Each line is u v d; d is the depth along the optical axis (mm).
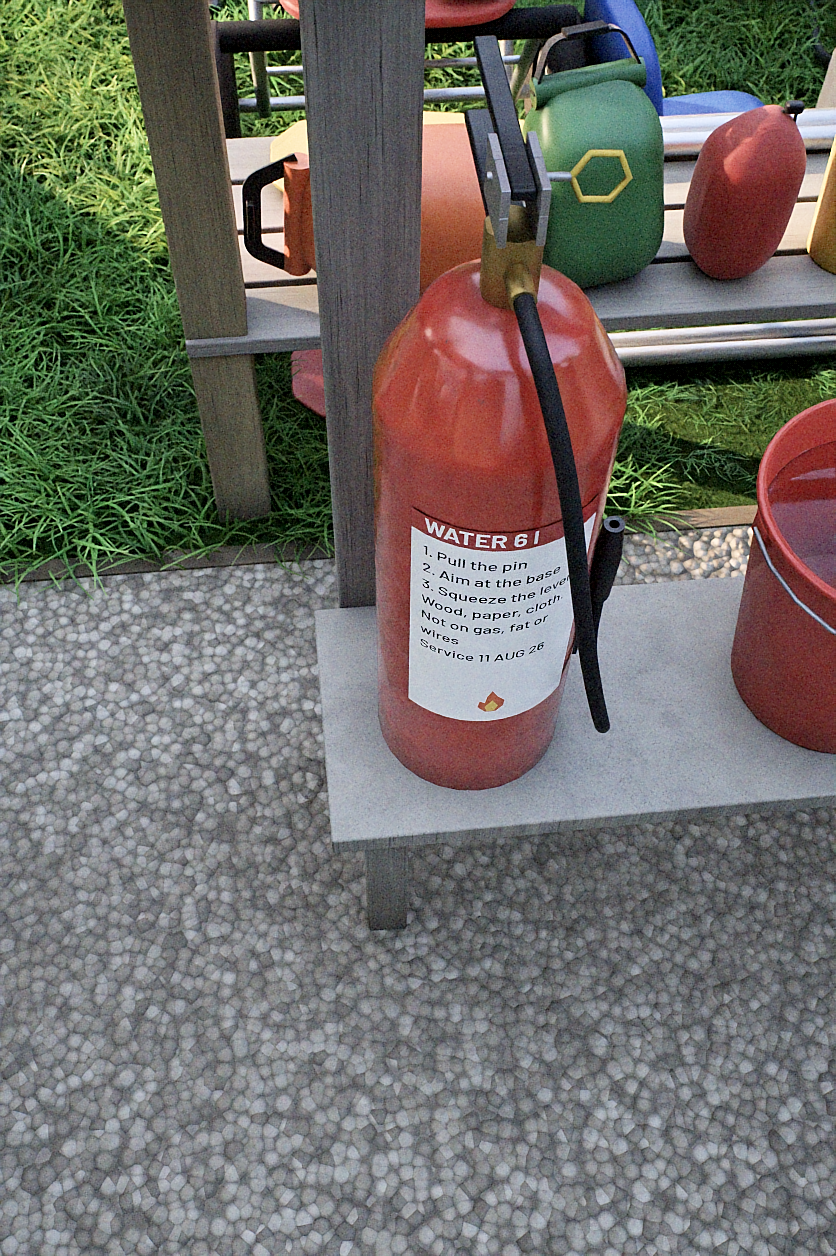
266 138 1556
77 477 1629
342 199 769
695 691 1090
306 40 681
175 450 1657
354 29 678
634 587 1155
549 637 862
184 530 1566
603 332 715
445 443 698
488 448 692
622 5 1759
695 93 2159
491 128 714
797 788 1037
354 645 1113
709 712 1078
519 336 673
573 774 1041
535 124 1291
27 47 2222
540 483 708
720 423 1725
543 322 677
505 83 667
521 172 622
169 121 1125
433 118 1571
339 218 781
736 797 1031
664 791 1033
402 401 708
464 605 807
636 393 1756
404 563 808
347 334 862
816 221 1403
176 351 1783
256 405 1440
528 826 1020
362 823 1013
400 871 1170
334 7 667
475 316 678
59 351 1761
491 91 662
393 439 722
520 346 672
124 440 1679
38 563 1564
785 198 1298
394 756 1049
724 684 1095
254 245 1348
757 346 1772
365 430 945
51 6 2294
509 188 609
